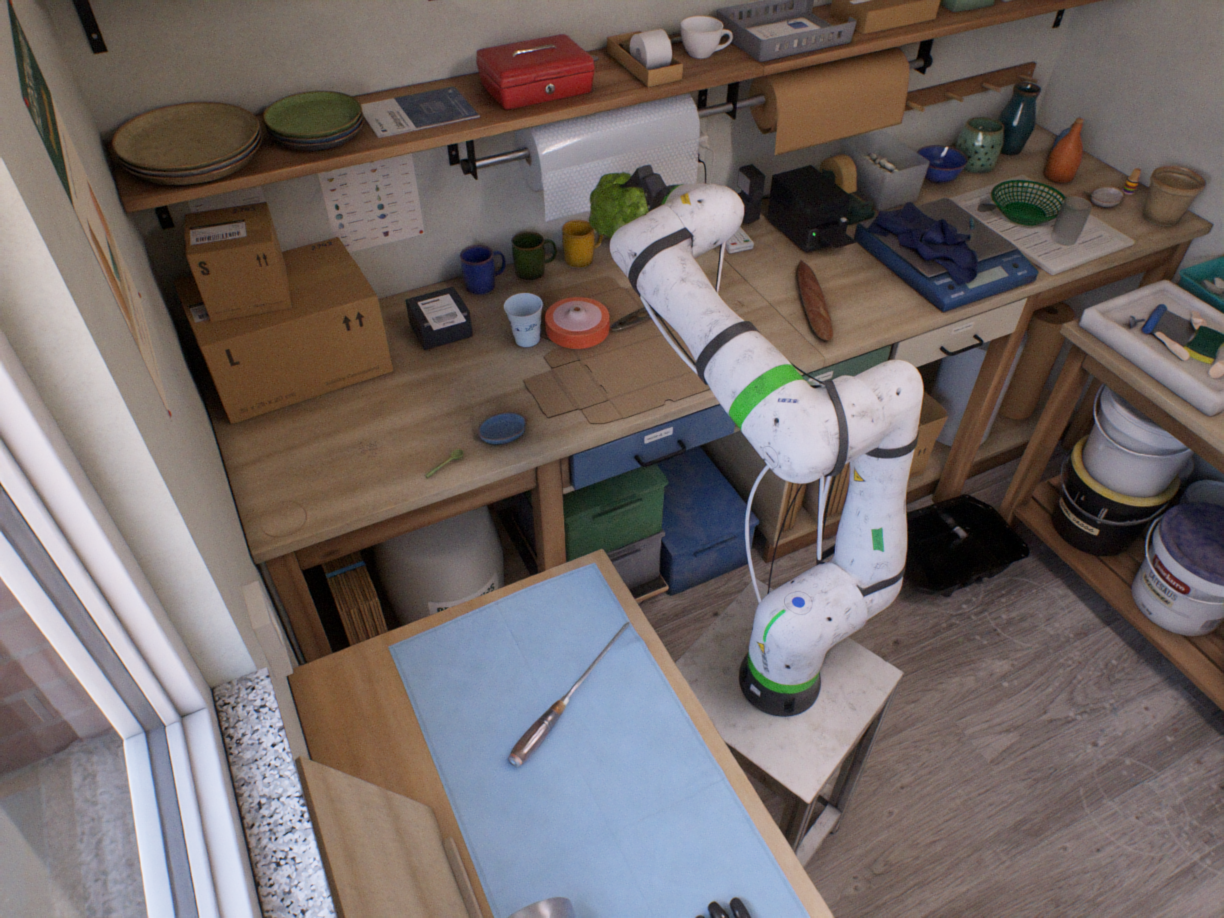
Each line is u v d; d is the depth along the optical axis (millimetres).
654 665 1605
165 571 989
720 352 1433
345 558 2216
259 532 1775
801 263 2388
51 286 747
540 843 1390
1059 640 2698
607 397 2053
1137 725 2513
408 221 2207
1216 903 2197
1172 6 2508
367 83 1959
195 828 961
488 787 1449
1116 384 2383
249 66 1834
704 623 2721
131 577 905
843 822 2316
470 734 1511
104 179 1508
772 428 1377
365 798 1256
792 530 2815
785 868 1371
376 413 2011
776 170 2638
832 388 1400
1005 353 2572
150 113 1787
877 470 1523
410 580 2303
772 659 1648
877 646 2674
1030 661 2647
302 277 2000
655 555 2598
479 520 2341
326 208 2092
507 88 1884
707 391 2075
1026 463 2753
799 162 2658
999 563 2740
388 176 2111
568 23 2076
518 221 2350
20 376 752
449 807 1427
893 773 2407
